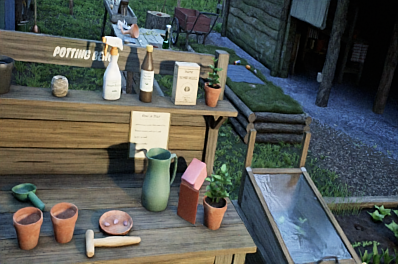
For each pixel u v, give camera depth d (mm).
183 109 1839
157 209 1793
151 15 8984
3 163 1809
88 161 1939
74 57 1771
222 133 5180
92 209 1730
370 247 2508
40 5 9828
